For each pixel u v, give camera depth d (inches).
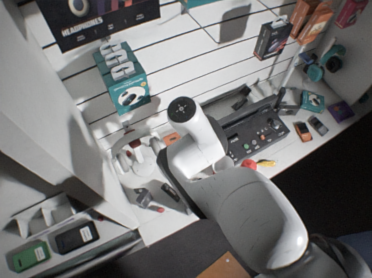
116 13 13.49
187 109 21.46
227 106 43.94
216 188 15.05
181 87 35.04
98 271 61.33
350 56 39.43
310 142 40.77
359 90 40.82
